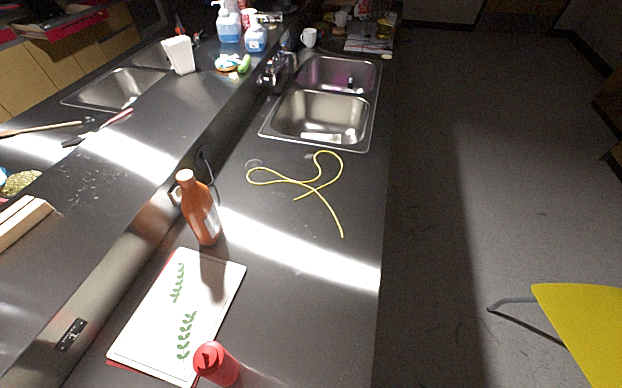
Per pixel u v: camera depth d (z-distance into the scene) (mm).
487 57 3702
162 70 1526
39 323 536
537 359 1417
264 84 1369
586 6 3808
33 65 2287
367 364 614
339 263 773
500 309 1574
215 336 650
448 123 2734
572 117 2790
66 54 2501
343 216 878
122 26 2970
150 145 881
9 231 637
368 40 1762
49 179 784
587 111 2855
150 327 656
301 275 751
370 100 1317
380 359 1413
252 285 733
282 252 796
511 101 2993
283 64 1341
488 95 3075
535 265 1749
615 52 3242
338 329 662
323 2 2182
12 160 1052
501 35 4186
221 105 1029
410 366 1393
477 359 1414
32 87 2306
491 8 4039
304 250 800
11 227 639
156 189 759
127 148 872
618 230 1921
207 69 1219
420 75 3380
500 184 2200
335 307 695
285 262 776
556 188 2172
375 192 943
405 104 2956
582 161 2371
